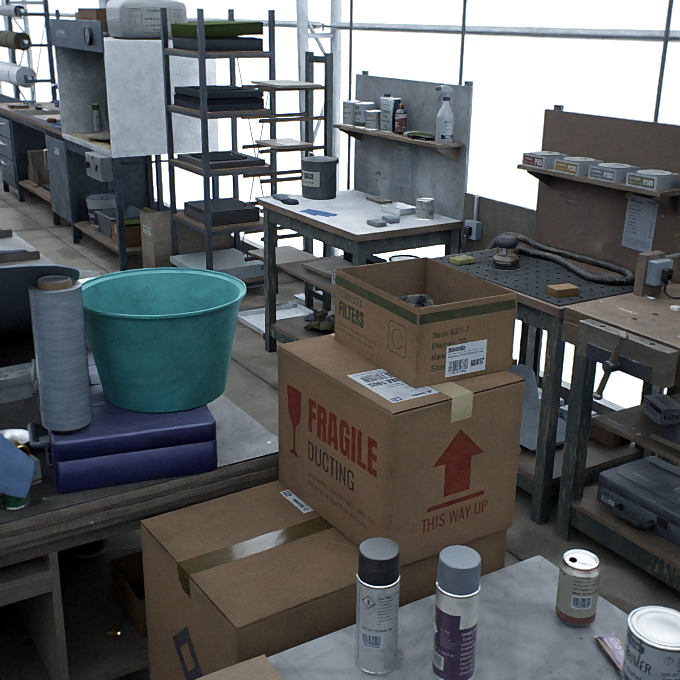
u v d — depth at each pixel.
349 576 1.653
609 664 1.471
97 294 2.095
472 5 4.849
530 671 1.452
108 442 1.877
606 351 2.965
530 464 3.662
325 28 6.073
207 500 2.036
